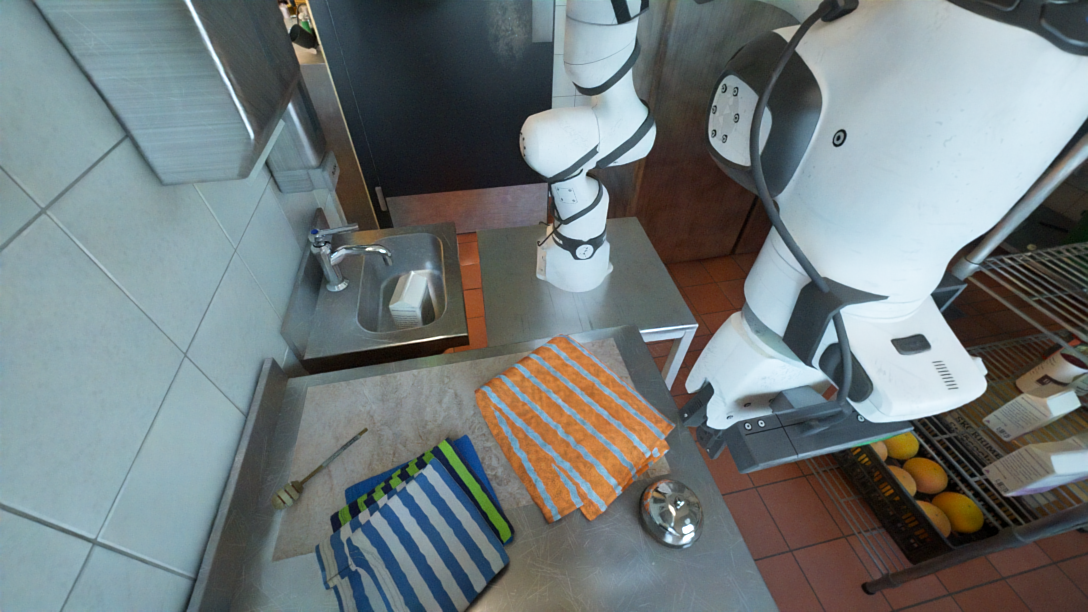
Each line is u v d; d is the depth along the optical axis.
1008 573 1.291
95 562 0.349
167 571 0.421
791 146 0.225
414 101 1.904
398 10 1.657
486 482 0.574
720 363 0.310
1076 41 0.145
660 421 0.625
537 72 1.924
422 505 0.534
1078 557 1.325
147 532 0.404
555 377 0.672
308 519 0.548
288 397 0.677
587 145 0.720
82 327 0.366
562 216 0.847
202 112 0.439
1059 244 2.166
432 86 1.875
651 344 1.910
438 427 0.642
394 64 1.785
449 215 2.359
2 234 0.314
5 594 0.285
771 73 0.208
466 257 2.330
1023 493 0.897
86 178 0.392
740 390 0.300
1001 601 1.240
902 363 0.216
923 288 0.215
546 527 0.546
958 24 0.155
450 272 0.958
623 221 1.158
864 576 1.278
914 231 0.190
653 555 0.525
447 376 0.709
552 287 0.965
